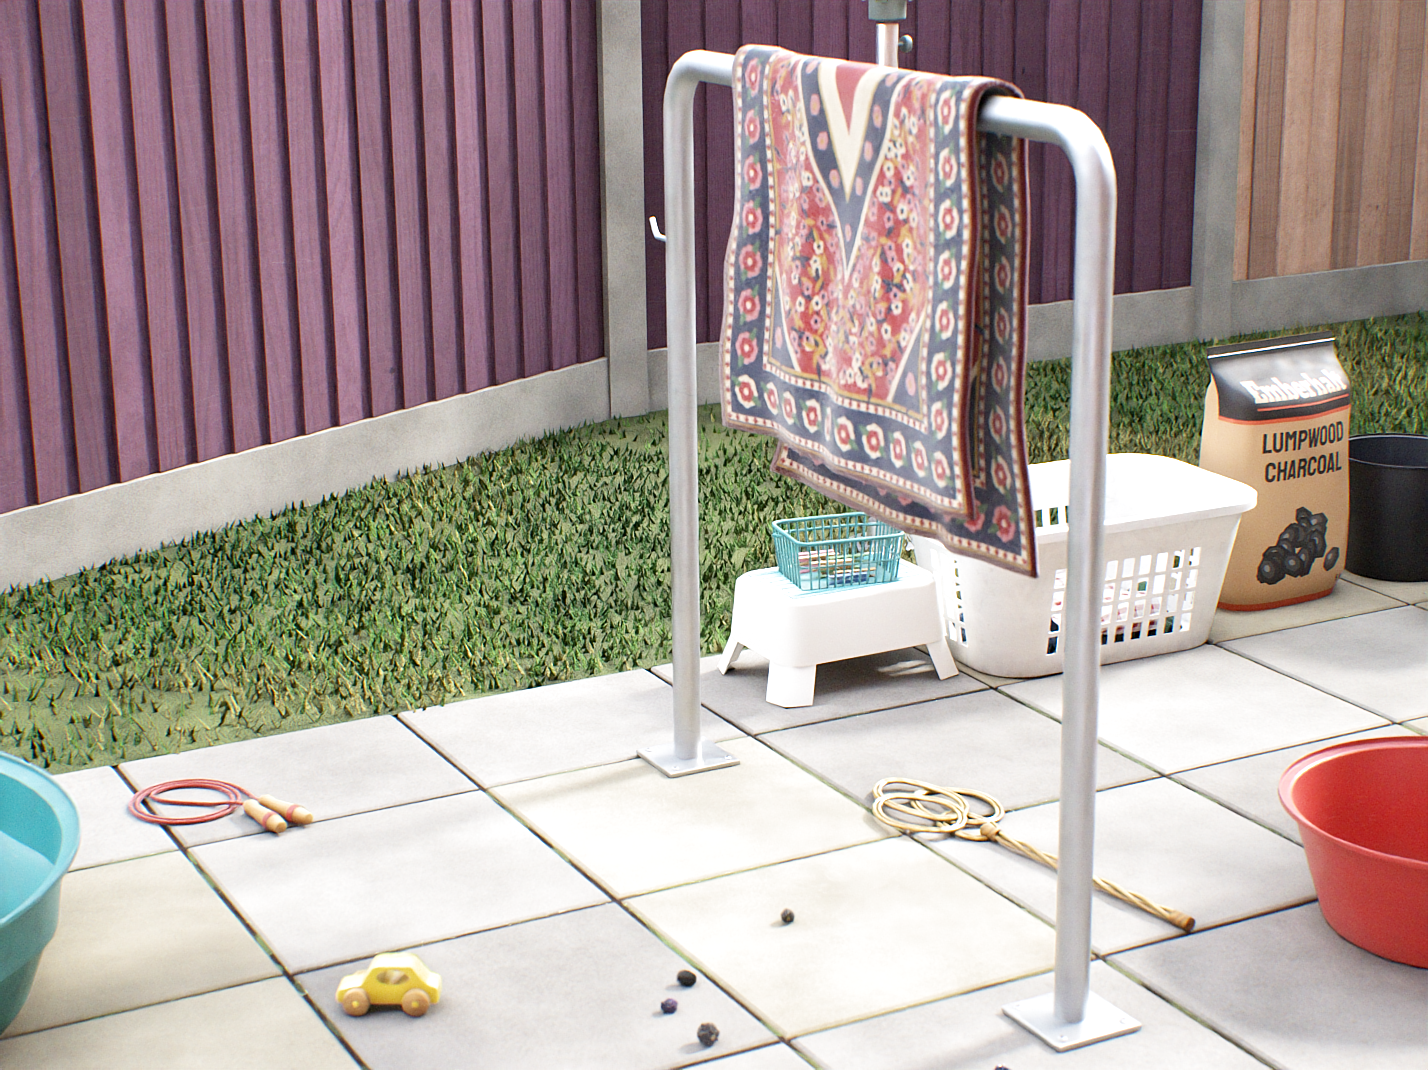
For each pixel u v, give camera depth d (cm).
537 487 535.5
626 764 381.1
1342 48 689.4
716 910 329.7
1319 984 306.8
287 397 521.7
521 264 571.5
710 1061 290.7
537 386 581.2
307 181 516.1
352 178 526.4
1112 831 354.1
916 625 413.7
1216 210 675.7
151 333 489.6
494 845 351.6
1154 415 601.6
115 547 489.9
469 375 564.0
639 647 431.3
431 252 547.7
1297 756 381.4
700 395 617.3
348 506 528.1
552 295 581.8
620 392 602.8
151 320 489.1
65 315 472.5
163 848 352.0
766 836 353.5
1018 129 278.4
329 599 465.1
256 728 398.7
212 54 490.3
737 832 355.0
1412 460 483.9
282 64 505.6
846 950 317.5
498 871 342.9
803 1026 297.6
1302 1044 291.8
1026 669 416.6
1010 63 639.1
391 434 545.6
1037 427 587.9
